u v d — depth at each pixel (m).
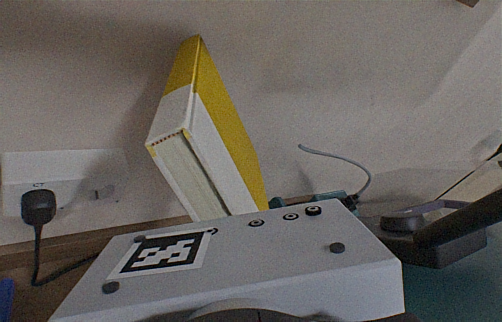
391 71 0.653
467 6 0.594
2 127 0.393
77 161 0.457
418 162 1.178
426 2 0.540
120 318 0.117
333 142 0.782
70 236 0.614
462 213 0.294
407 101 0.780
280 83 0.542
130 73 0.410
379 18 0.522
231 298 0.117
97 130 0.457
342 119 0.717
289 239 0.149
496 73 0.871
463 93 0.881
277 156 0.722
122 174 0.477
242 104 0.542
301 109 0.623
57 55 0.356
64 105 0.406
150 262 0.147
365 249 0.131
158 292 0.123
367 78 0.636
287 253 0.137
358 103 0.694
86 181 0.455
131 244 0.170
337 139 0.779
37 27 0.326
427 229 0.329
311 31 0.483
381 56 0.601
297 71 0.537
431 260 0.332
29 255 0.583
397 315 0.097
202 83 0.270
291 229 0.158
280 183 0.833
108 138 0.477
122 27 0.362
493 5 0.626
